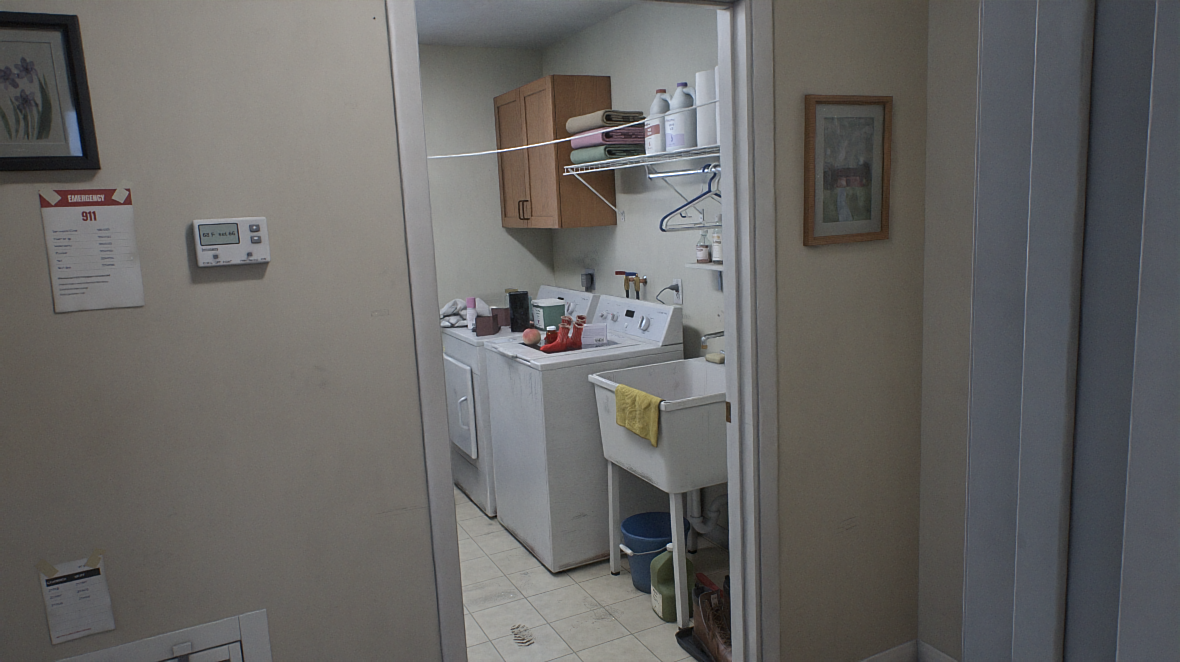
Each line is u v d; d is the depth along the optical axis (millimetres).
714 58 3228
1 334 1409
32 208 1407
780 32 2080
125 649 1555
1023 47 558
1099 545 551
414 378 1754
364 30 1619
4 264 1399
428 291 1731
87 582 1516
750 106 2065
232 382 1588
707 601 2691
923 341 2457
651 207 3797
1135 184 503
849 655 2483
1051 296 549
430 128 4461
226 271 1559
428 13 3706
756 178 2092
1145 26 488
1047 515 571
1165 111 450
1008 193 581
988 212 597
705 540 3639
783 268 2179
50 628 1497
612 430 3122
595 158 3655
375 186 1666
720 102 2157
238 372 1591
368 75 1633
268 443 1633
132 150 1464
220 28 1504
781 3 2070
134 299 1492
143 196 1481
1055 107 532
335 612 1738
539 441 3305
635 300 3746
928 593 2556
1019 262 580
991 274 601
